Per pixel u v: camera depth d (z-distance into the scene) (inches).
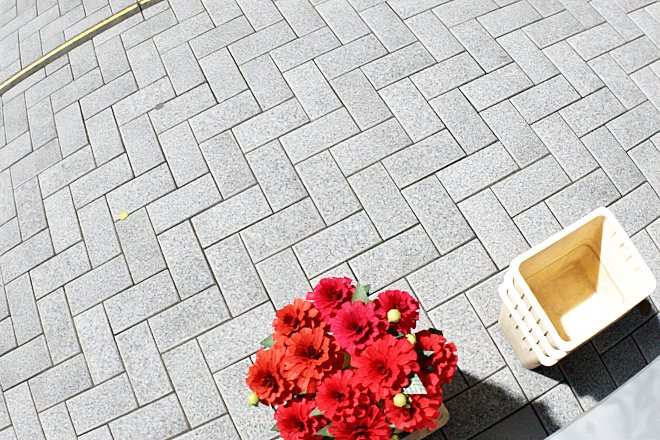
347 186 62.26
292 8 74.63
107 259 62.41
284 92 68.60
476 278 56.30
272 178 63.82
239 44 72.96
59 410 55.57
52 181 68.07
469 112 64.27
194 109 69.36
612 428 30.03
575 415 49.26
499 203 59.29
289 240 60.50
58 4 84.10
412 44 69.44
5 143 72.40
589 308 47.78
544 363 43.30
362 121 65.44
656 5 68.83
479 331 54.09
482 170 61.04
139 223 63.70
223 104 69.07
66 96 73.90
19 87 76.63
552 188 59.19
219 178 64.72
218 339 56.99
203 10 76.88
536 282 48.88
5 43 82.29
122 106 71.34
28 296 61.74
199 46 73.83
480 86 65.61
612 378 50.28
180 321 58.28
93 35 78.15
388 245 58.92
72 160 68.94
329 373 32.31
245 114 67.98
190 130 68.18
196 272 60.35
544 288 49.16
